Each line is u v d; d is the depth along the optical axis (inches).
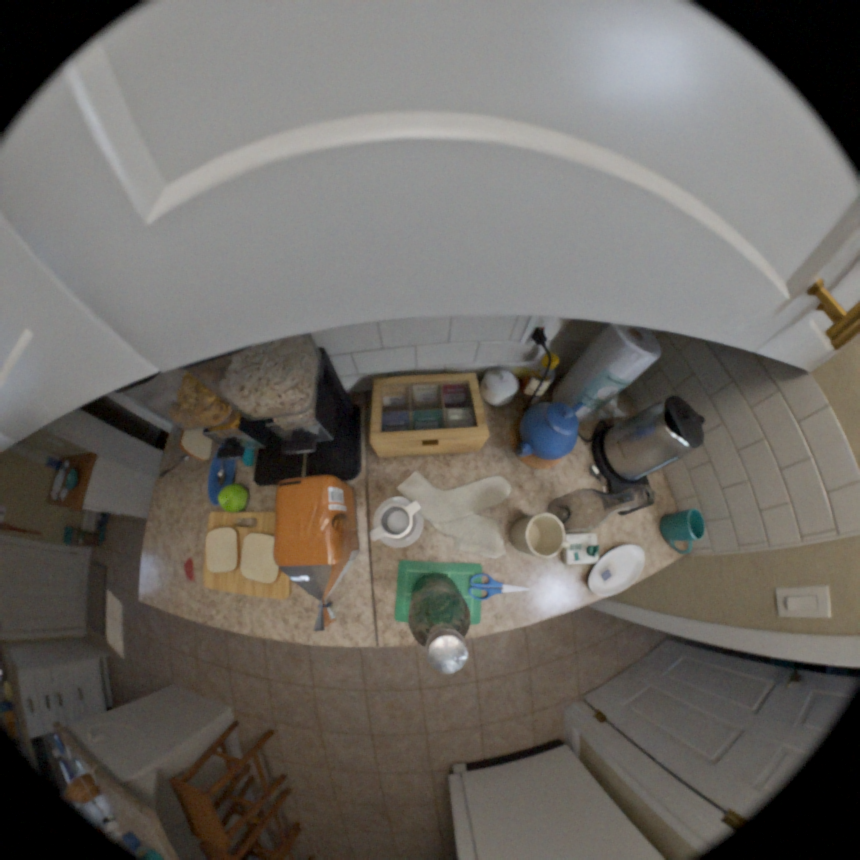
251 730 25.24
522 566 16.31
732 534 10.02
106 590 35.26
